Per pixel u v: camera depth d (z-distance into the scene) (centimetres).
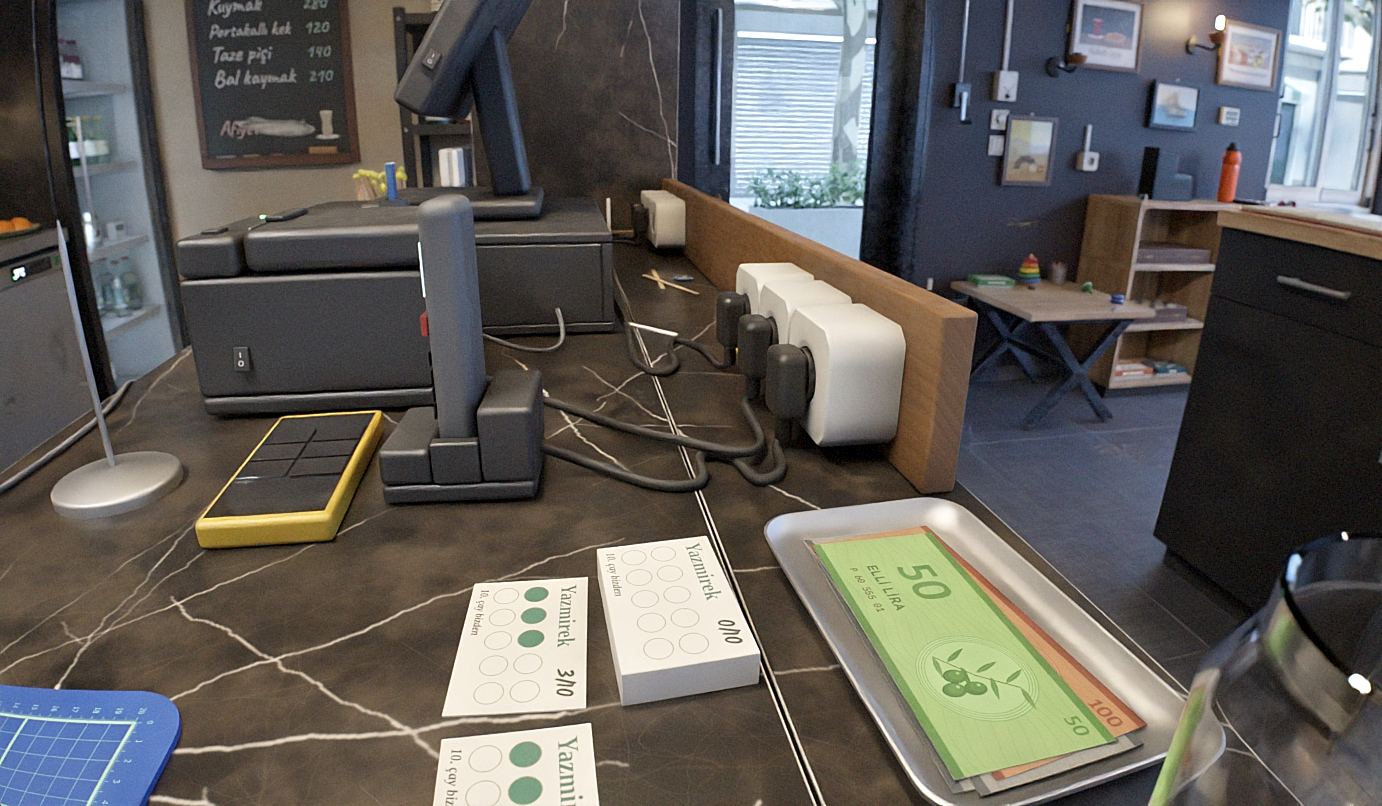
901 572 34.3
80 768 21.3
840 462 47.2
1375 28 335.6
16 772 20.2
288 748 23.9
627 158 146.4
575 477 44.7
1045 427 285.9
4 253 160.6
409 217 54.3
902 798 22.8
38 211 188.1
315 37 242.6
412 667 28.4
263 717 25.2
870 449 49.2
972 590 32.9
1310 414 139.7
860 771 23.9
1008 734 24.5
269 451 43.1
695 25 267.1
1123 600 176.4
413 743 24.6
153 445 47.5
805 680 28.2
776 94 297.5
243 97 243.8
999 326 321.5
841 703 27.0
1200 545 170.6
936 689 26.8
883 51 298.1
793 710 26.7
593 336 75.3
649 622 29.2
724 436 51.0
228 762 23.0
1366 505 126.4
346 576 34.2
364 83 251.8
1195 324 312.0
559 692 27.3
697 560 33.5
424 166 261.4
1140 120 313.2
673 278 105.4
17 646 27.0
